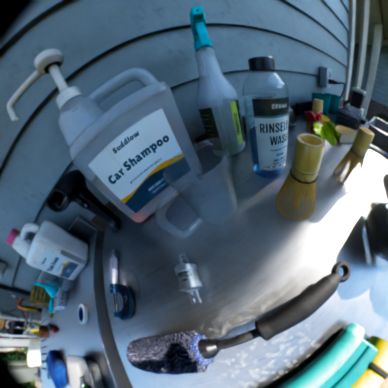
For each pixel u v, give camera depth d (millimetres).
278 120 134
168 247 170
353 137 249
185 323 99
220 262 149
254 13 98
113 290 108
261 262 141
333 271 91
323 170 213
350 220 144
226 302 116
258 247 154
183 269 121
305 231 153
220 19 97
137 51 84
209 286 131
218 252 157
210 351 58
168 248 169
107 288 121
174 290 129
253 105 125
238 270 140
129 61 90
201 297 122
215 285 131
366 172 190
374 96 1453
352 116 274
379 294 66
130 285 130
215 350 60
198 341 68
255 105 124
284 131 151
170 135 160
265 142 162
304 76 343
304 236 149
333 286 77
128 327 82
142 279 138
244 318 101
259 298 114
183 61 155
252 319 99
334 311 80
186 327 95
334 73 389
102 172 109
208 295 123
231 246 160
